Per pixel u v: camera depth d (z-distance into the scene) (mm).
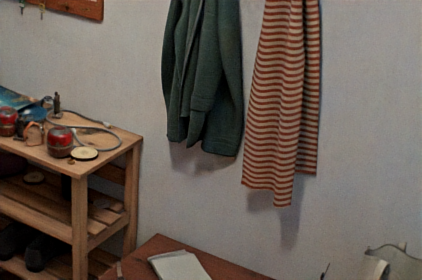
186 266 2323
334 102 2047
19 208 2418
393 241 2102
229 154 2247
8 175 2582
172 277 2265
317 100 2046
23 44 2548
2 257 2517
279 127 2024
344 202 2139
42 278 2469
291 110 1993
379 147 2026
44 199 2484
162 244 2450
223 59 2042
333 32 1978
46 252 2507
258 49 2013
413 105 1936
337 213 2163
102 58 2394
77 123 2435
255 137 2114
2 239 2492
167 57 2169
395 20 1880
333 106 2053
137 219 2560
